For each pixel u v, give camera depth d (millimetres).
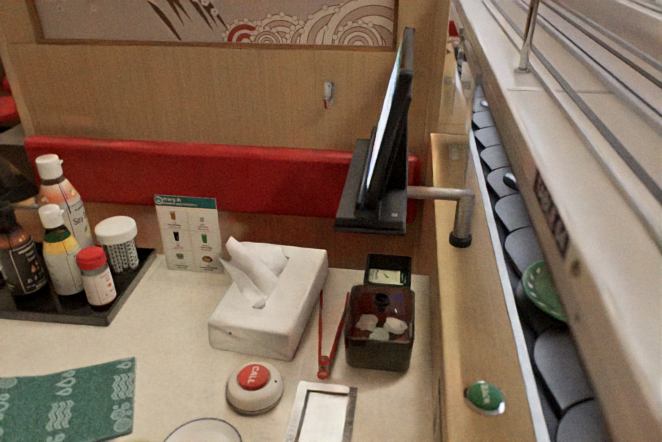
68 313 827
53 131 1337
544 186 439
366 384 702
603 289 313
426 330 792
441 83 1132
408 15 1075
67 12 1201
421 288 881
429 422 649
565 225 380
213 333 748
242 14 1146
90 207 1442
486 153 1123
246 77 1191
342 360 741
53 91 1280
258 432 638
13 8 1189
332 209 1269
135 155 1273
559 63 872
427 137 1198
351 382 706
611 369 284
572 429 521
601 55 919
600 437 513
